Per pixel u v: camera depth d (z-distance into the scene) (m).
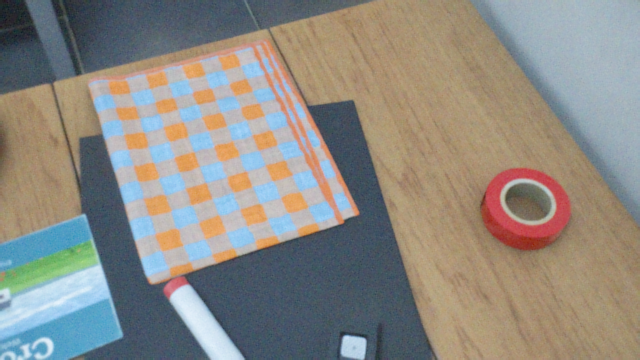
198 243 0.545
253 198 0.569
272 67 0.655
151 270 0.529
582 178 0.601
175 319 0.516
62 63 1.559
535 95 0.650
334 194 0.576
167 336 0.509
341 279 0.537
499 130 0.626
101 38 1.698
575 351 0.516
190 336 0.509
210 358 0.501
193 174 0.580
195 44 1.697
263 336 0.510
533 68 0.682
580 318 0.531
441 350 0.513
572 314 0.532
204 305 0.508
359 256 0.548
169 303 0.522
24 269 0.535
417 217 0.574
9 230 0.557
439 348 0.514
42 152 0.598
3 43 1.678
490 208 0.558
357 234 0.559
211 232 0.551
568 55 0.627
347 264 0.544
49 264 0.537
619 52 0.567
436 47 0.680
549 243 0.560
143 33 1.712
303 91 0.645
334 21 0.695
